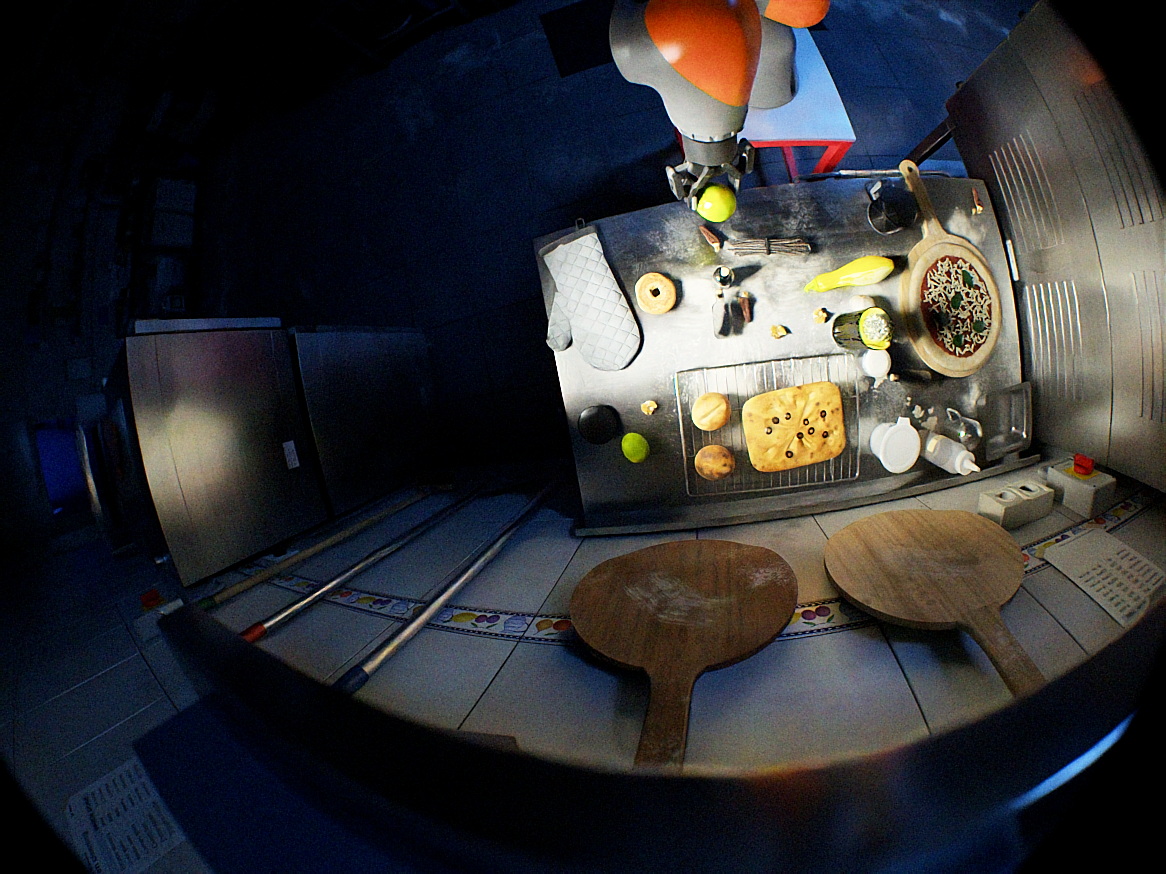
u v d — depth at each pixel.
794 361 0.716
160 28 1.482
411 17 1.491
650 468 0.860
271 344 1.081
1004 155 0.337
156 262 2.651
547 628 0.549
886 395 0.651
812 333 0.692
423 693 0.423
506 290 1.822
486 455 2.014
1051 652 0.128
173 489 0.713
